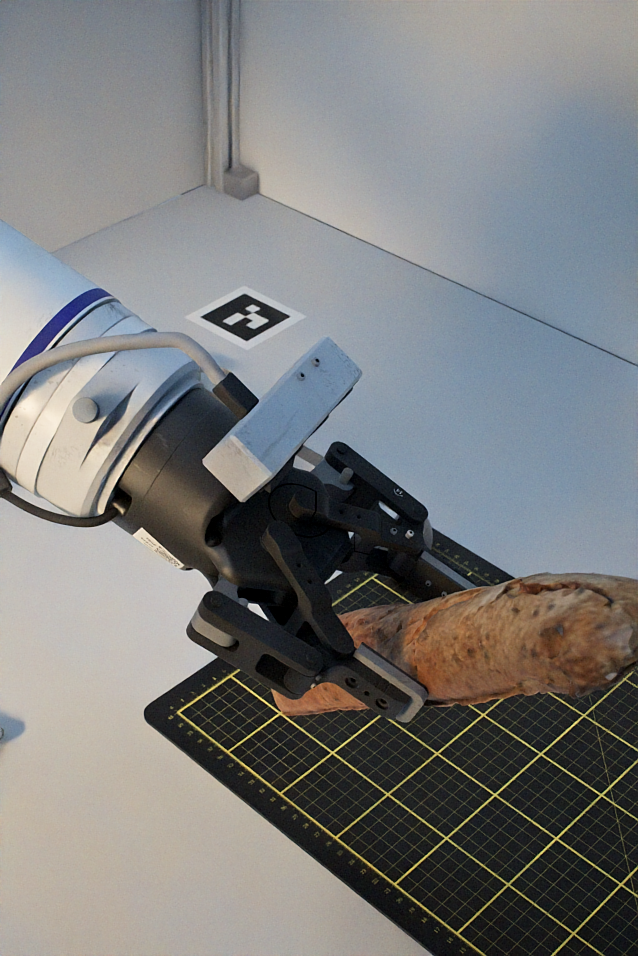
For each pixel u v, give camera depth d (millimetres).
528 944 852
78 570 1107
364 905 874
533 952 848
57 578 1099
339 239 1535
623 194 1282
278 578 639
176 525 639
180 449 637
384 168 1466
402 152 1440
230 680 1016
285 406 608
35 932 852
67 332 640
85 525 651
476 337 1388
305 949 848
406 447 1245
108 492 643
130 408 630
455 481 1209
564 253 1357
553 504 1188
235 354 1352
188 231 1539
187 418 644
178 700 999
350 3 1398
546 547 1145
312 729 982
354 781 947
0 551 1121
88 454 631
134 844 905
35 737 972
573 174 1309
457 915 867
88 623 1061
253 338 1375
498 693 588
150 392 634
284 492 673
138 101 1493
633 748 976
